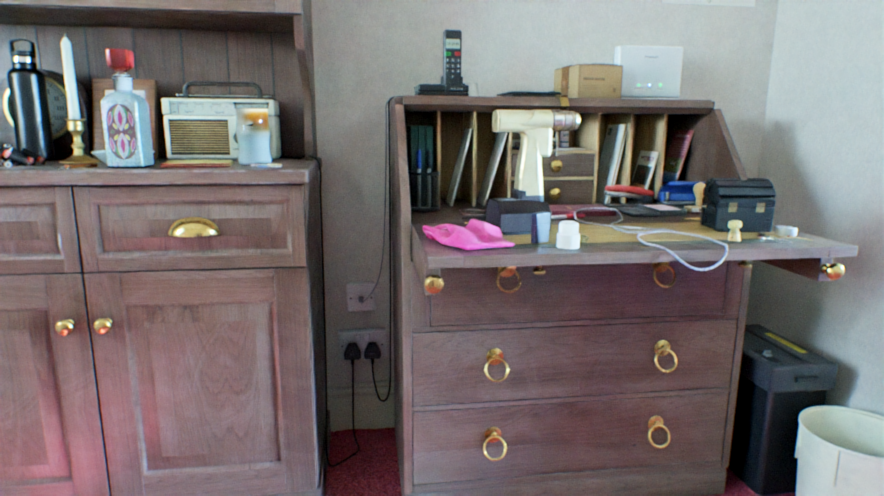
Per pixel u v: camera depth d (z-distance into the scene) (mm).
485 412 1419
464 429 1420
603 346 1429
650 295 1419
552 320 1395
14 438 1289
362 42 1655
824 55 1633
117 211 1227
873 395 1500
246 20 1397
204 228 1235
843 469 1283
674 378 1476
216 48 1562
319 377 1564
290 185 1263
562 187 1605
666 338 1449
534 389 1425
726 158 1500
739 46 1818
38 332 1254
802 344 1741
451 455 1429
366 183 1738
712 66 1819
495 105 1461
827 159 1631
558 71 1650
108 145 1213
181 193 1234
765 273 1894
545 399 1435
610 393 1458
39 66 1508
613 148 1655
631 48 1624
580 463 1487
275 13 1312
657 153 1639
